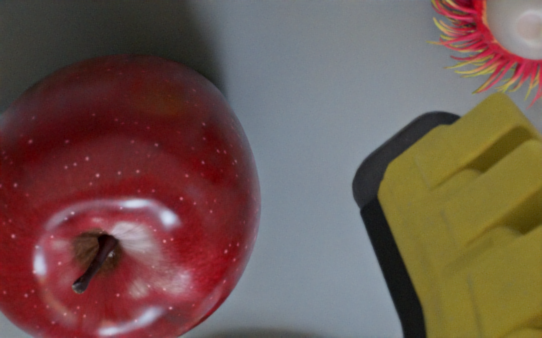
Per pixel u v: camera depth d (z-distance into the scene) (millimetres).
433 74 367
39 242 300
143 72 318
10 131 307
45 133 301
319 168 382
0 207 300
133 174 296
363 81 369
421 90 370
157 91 311
